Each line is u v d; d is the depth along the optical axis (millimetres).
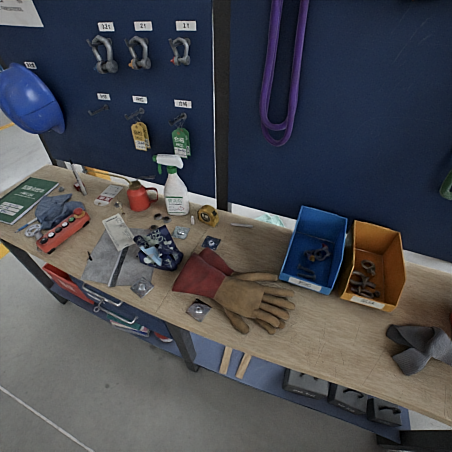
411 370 530
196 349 1187
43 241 786
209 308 679
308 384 964
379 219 760
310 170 745
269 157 769
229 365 1134
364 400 930
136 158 987
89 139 1014
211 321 654
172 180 841
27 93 807
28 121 857
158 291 716
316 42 516
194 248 837
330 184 750
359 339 612
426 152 576
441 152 562
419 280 741
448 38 431
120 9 612
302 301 698
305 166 743
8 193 1026
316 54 533
